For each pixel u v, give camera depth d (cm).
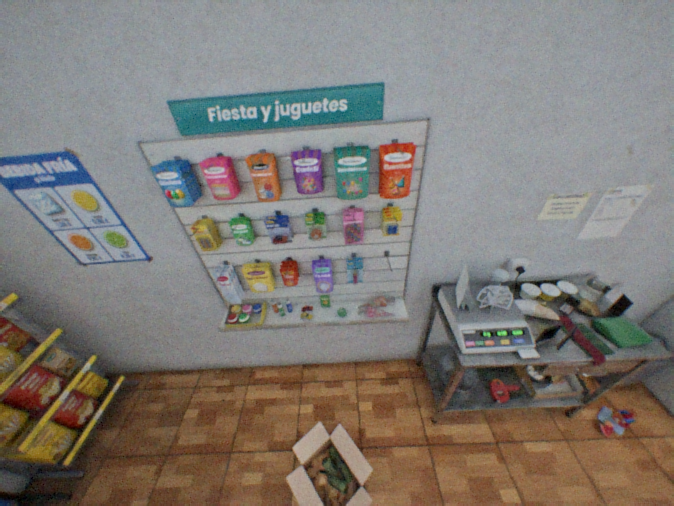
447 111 94.7
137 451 174.2
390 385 196.7
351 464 147.8
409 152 95.0
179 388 206.7
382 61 84.9
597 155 105.9
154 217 121.8
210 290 155.0
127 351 198.0
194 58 83.7
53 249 133.3
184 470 164.1
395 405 185.3
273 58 84.0
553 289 144.7
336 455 157.9
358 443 168.8
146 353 200.3
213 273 131.4
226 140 98.4
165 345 193.3
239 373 213.1
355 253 135.3
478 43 82.2
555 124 98.0
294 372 210.4
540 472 151.1
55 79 86.8
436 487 149.2
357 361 213.0
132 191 113.2
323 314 153.4
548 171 110.0
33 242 130.2
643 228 129.9
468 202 119.0
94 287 151.9
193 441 176.5
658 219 126.6
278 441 172.9
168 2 75.3
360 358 209.9
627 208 122.1
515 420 172.7
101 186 111.5
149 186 111.8
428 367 183.6
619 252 140.1
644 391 181.0
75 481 163.6
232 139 98.2
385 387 195.8
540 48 83.3
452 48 83.0
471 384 168.6
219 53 83.0
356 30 79.8
